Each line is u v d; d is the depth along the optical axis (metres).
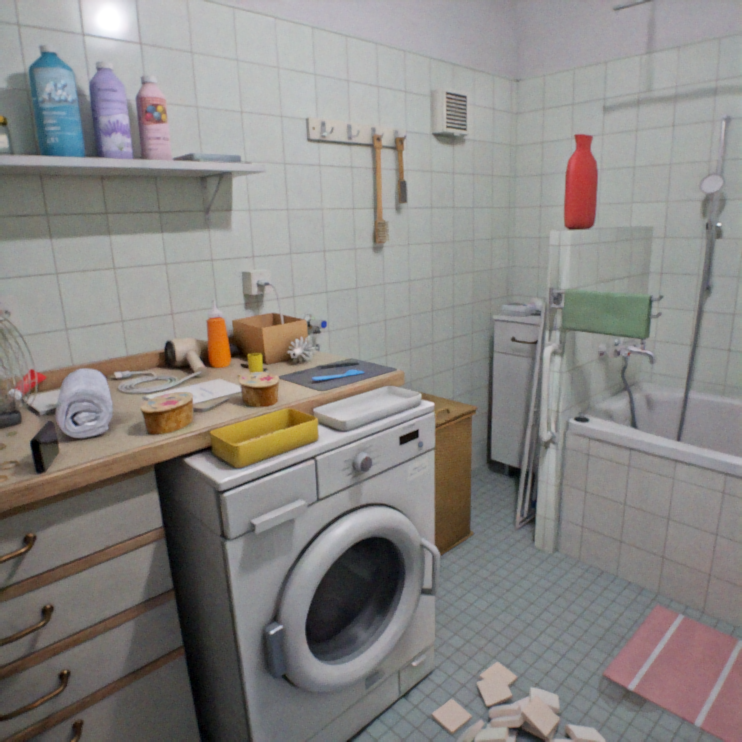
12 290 1.350
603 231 1.996
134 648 1.108
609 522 1.980
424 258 2.380
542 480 2.119
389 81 2.078
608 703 1.466
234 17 1.620
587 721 1.415
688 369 2.226
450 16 2.244
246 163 1.539
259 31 1.683
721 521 1.691
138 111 1.388
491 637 1.732
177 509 1.177
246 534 1.050
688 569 1.798
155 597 1.123
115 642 1.077
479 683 1.529
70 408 1.052
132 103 1.468
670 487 1.790
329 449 1.159
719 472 1.668
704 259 2.114
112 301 1.524
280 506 1.091
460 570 2.080
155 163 1.350
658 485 1.819
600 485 1.978
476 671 1.600
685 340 2.314
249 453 1.042
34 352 1.409
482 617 1.824
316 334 1.972
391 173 2.165
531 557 2.141
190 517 1.129
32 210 1.351
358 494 1.246
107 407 1.084
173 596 1.150
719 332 2.210
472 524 2.395
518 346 2.552
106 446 1.035
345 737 1.367
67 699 1.026
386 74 2.062
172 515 1.210
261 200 1.792
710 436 2.227
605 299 1.733
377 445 1.256
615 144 2.357
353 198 2.055
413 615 1.396
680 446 1.760
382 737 1.398
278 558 1.115
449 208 2.438
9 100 1.275
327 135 1.905
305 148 1.873
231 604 1.064
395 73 2.092
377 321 2.249
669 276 2.309
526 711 1.366
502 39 2.500
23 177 1.324
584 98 2.411
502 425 2.714
